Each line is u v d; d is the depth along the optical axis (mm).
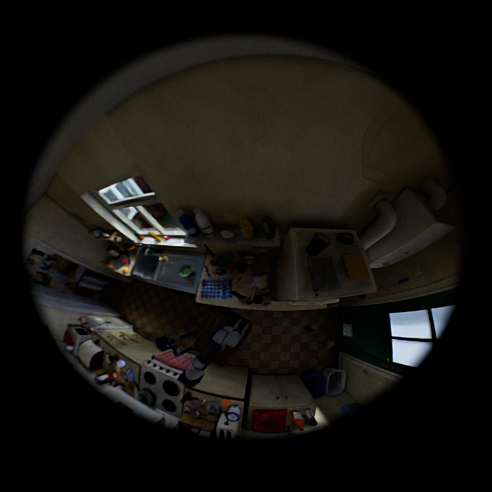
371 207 551
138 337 1261
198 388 578
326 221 753
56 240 705
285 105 258
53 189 475
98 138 284
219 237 857
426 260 408
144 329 1505
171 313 1728
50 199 565
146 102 222
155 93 201
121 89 119
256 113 296
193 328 1578
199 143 405
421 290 395
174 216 857
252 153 439
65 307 651
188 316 1703
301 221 787
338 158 386
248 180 562
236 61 139
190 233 830
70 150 265
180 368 736
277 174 515
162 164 484
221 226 917
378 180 407
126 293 1931
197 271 1285
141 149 397
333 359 1046
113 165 443
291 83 188
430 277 349
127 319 1585
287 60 122
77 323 742
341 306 1457
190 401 429
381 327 663
